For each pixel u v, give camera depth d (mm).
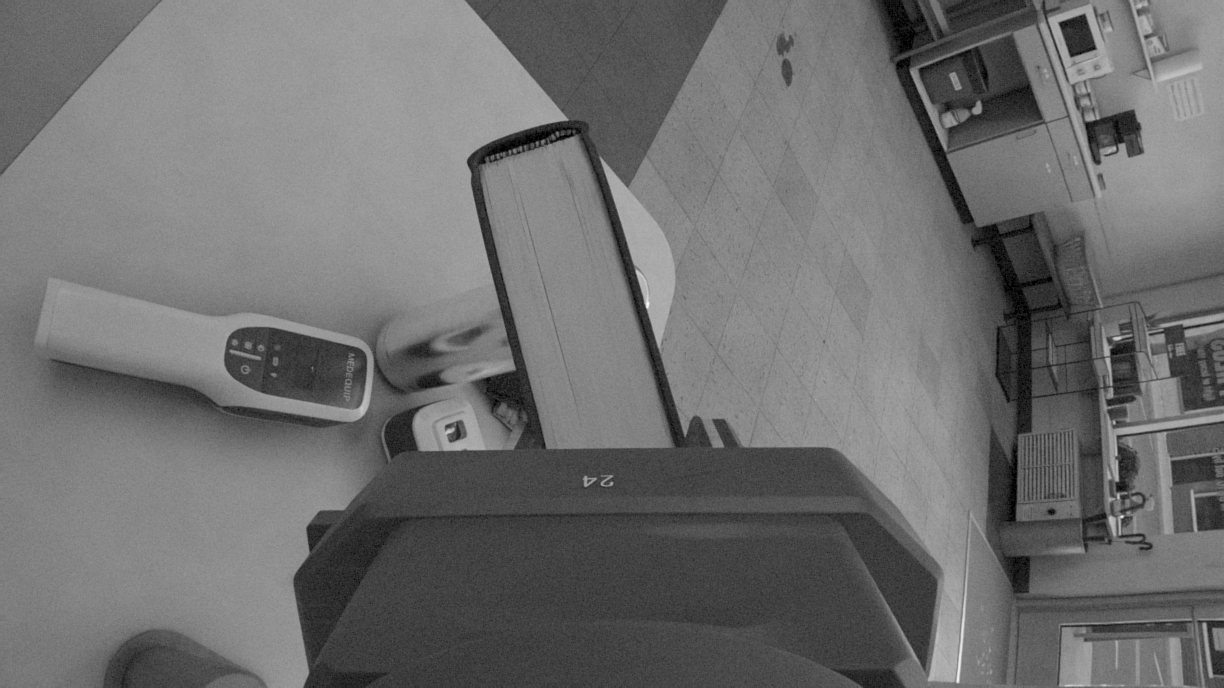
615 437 200
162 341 445
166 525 481
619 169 2206
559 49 2083
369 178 650
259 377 490
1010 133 4615
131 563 459
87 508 444
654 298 950
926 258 4444
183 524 489
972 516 4255
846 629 100
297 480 556
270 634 520
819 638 99
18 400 422
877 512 131
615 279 209
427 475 142
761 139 2987
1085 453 5002
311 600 135
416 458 149
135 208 498
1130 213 5194
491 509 131
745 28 3047
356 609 106
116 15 767
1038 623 4601
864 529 131
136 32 511
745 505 131
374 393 617
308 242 596
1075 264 5246
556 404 202
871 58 4296
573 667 66
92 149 478
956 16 4651
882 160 4122
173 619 472
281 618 529
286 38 610
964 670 3754
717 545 121
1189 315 5286
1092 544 4590
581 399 202
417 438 582
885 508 136
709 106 2699
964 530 4117
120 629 445
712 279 2513
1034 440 5148
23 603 405
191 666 397
